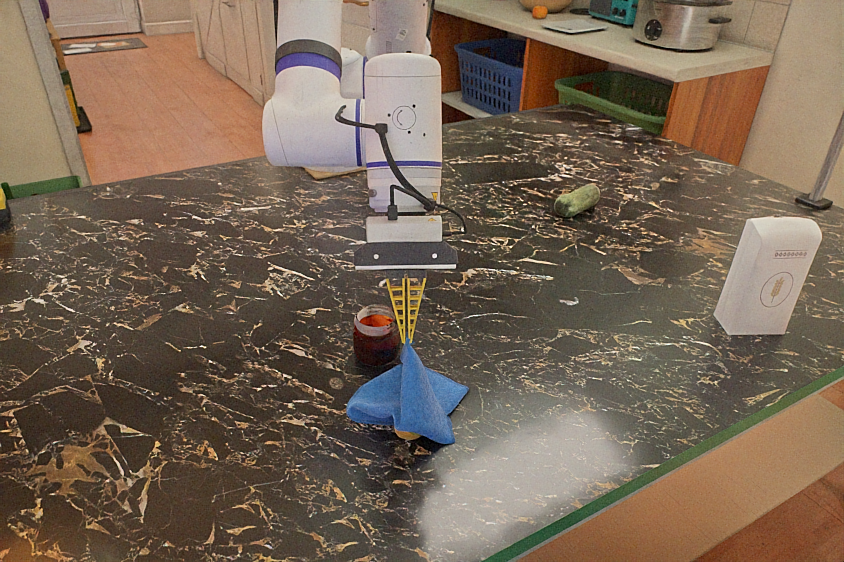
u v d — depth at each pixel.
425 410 0.839
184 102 4.507
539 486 0.806
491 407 0.926
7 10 2.406
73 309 1.116
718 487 1.425
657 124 2.199
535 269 1.259
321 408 0.918
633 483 0.826
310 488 0.797
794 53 2.111
